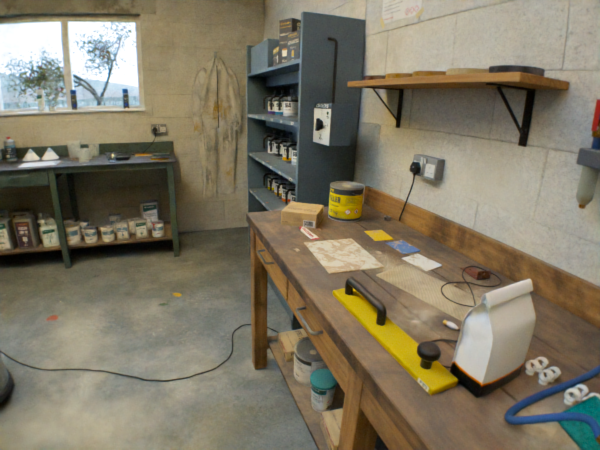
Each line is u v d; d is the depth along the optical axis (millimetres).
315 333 964
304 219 1500
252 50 2708
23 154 3042
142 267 3013
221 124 3578
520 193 1074
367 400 744
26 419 1450
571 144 901
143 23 3101
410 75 1322
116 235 3222
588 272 883
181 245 3501
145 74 3247
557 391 621
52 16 2890
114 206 3518
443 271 1146
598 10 765
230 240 3664
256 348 1851
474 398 628
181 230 3837
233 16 3351
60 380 1715
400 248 1319
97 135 3263
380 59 1713
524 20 982
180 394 1701
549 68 933
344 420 860
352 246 1318
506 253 1100
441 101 1363
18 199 3169
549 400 611
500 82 882
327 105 1684
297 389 1539
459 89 1269
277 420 1579
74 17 2960
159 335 2141
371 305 911
